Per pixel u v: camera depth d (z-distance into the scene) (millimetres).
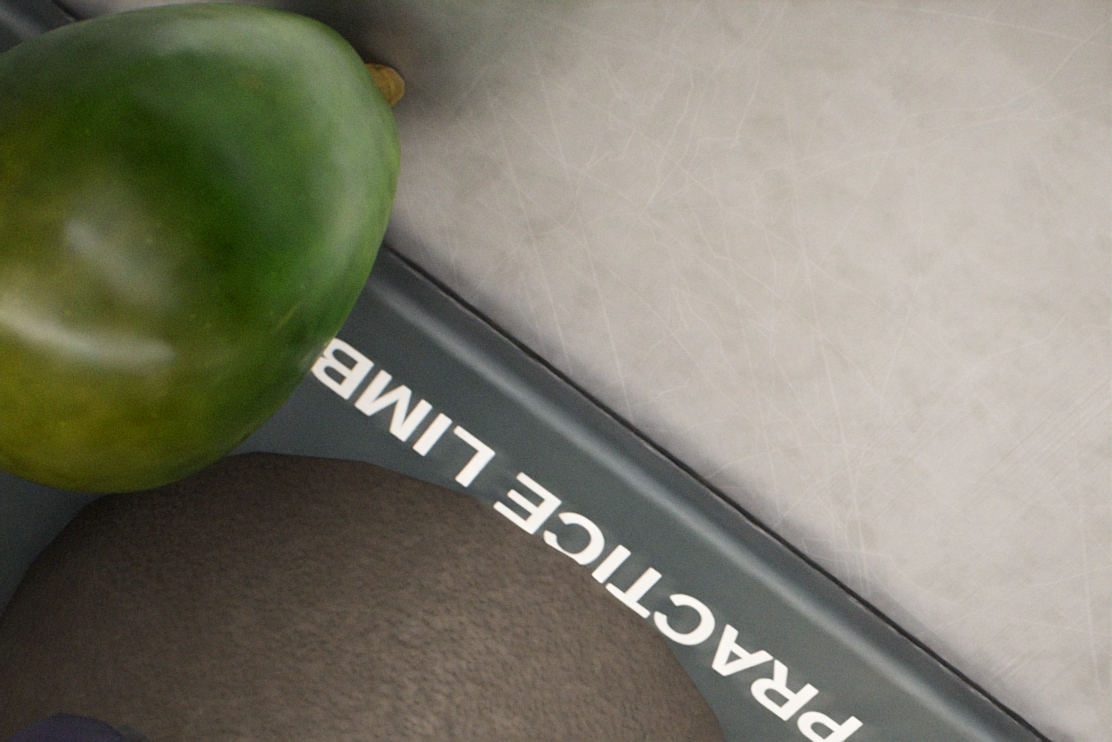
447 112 300
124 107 245
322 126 264
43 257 241
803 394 317
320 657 319
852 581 335
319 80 267
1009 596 330
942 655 340
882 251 299
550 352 322
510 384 317
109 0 300
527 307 318
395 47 296
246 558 325
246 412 262
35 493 351
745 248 304
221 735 314
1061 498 317
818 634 332
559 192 305
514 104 297
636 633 337
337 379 323
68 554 342
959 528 325
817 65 284
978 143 286
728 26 283
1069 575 326
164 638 321
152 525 334
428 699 320
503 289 317
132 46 250
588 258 310
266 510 329
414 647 321
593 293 314
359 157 269
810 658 336
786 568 330
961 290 300
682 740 342
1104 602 327
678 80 290
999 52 277
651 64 289
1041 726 344
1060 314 299
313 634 320
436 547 327
